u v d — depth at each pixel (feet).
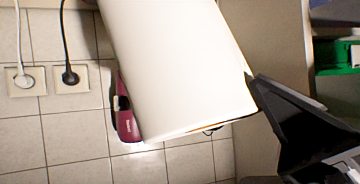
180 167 2.135
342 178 0.405
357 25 2.054
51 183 1.809
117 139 1.961
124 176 1.980
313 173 0.459
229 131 2.291
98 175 1.915
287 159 0.543
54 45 1.810
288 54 1.462
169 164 2.102
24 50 1.749
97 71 1.910
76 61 1.860
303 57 1.352
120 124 1.681
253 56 1.818
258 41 1.736
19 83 1.611
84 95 1.880
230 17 2.076
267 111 0.553
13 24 1.727
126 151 1.984
